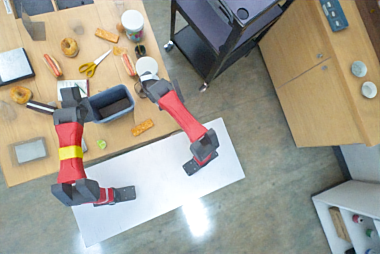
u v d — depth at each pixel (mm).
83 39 1106
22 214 1756
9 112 1014
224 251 1989
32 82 1044
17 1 1109
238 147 2119
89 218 988
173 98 671
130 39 1146
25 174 997
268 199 2112
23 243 1735
